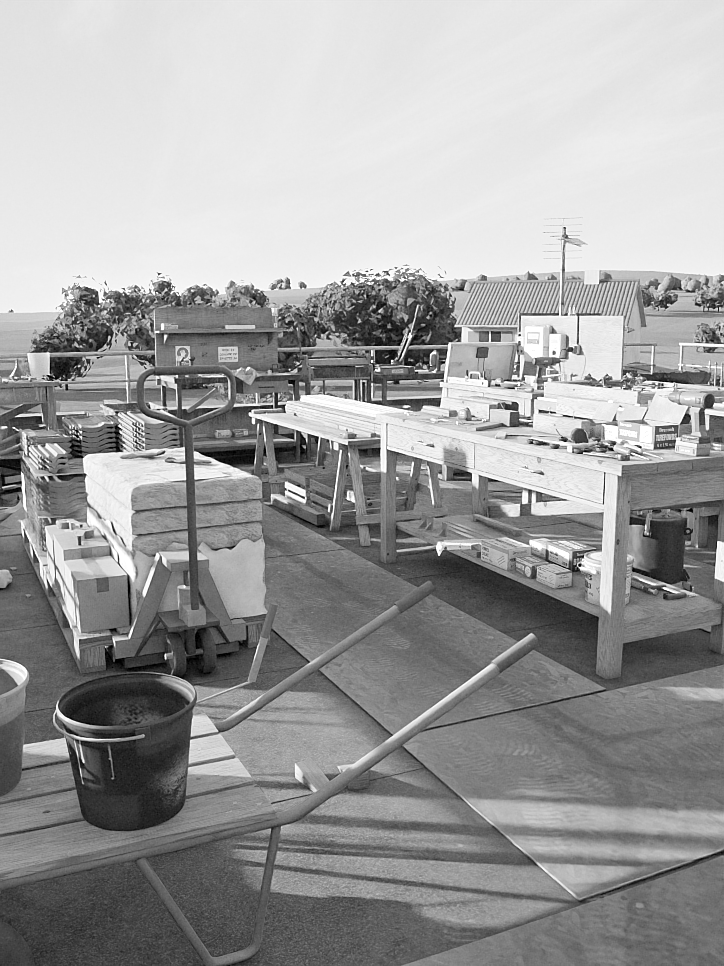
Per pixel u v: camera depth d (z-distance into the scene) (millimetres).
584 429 4111
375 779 2804
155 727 1810
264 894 1985
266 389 8702
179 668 3526
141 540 3680
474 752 2957
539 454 3840
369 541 5684
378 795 2710
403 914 2157
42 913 2151
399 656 3809
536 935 2062
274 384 8727
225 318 9130
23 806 1951
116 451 5492
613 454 3557
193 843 1887
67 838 1831
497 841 2463
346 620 4263
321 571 5088
